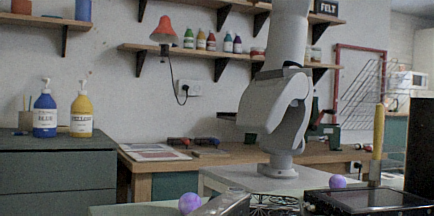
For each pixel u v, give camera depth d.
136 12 2.012
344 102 2.730
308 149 2.139
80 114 1.559
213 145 2.118
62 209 1.366
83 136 1.569
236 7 2.156
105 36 1.947
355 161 2.031
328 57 2.635
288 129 0.594
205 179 1.087
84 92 1.588
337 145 2.154
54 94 1.852
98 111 1.954
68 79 1.877
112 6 1.953
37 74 1.810
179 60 2.139
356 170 2.041
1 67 1.737
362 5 2.759
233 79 2.303
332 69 2.659
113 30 1.963
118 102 1.998
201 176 1.104
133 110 2.038
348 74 2.732
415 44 6.148
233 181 0.962
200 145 2.074
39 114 1.491
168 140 2.022
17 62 1.767
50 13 1.819
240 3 2.066
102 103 1.961
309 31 2.546
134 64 2.025
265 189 0.891
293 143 0.579
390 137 5.206
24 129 1.660
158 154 1.666
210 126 2.252
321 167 1.971
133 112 2.038
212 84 2.241
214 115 2.260
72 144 1.378
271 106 0.539
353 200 0.573
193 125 2.202
